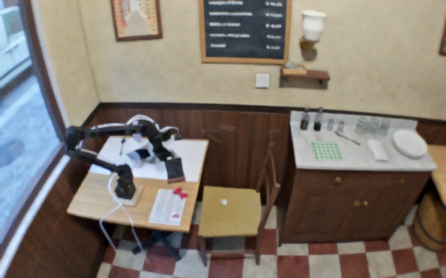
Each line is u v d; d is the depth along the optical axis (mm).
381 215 1743
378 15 1325
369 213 1737
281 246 2067
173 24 1537
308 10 1392
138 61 1707
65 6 1346
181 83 1777
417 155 1449
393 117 1722
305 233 1938
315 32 1295
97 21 1550
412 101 1619
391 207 1683
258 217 1762
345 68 1571
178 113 1924
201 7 1443
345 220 1796
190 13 1487
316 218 1808
